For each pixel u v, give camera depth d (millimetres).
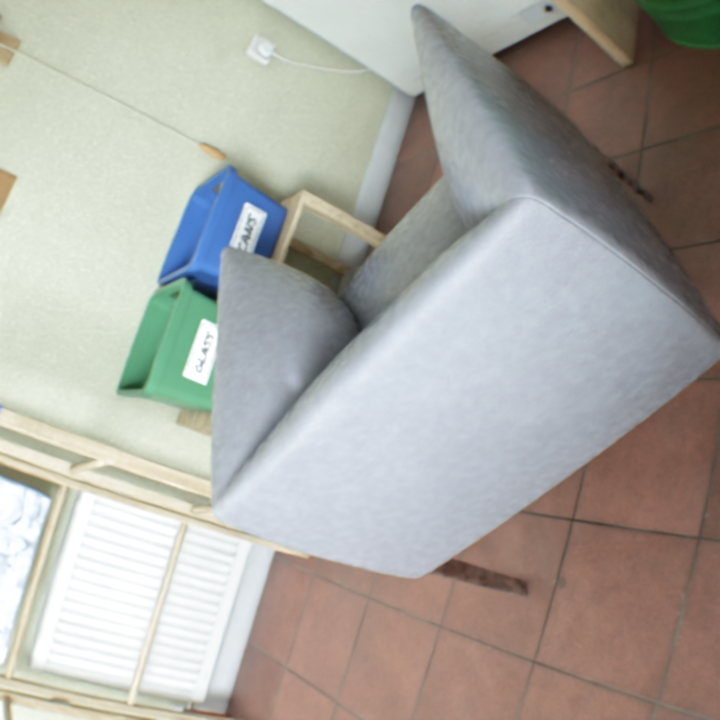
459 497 1056
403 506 1056
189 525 2082
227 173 1908
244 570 2260
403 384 872
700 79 1503
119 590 1954
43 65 1960
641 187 1515
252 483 1001
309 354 1223
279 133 2431
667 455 1254
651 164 1555
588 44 1923
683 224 1416
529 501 1102
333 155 2546
